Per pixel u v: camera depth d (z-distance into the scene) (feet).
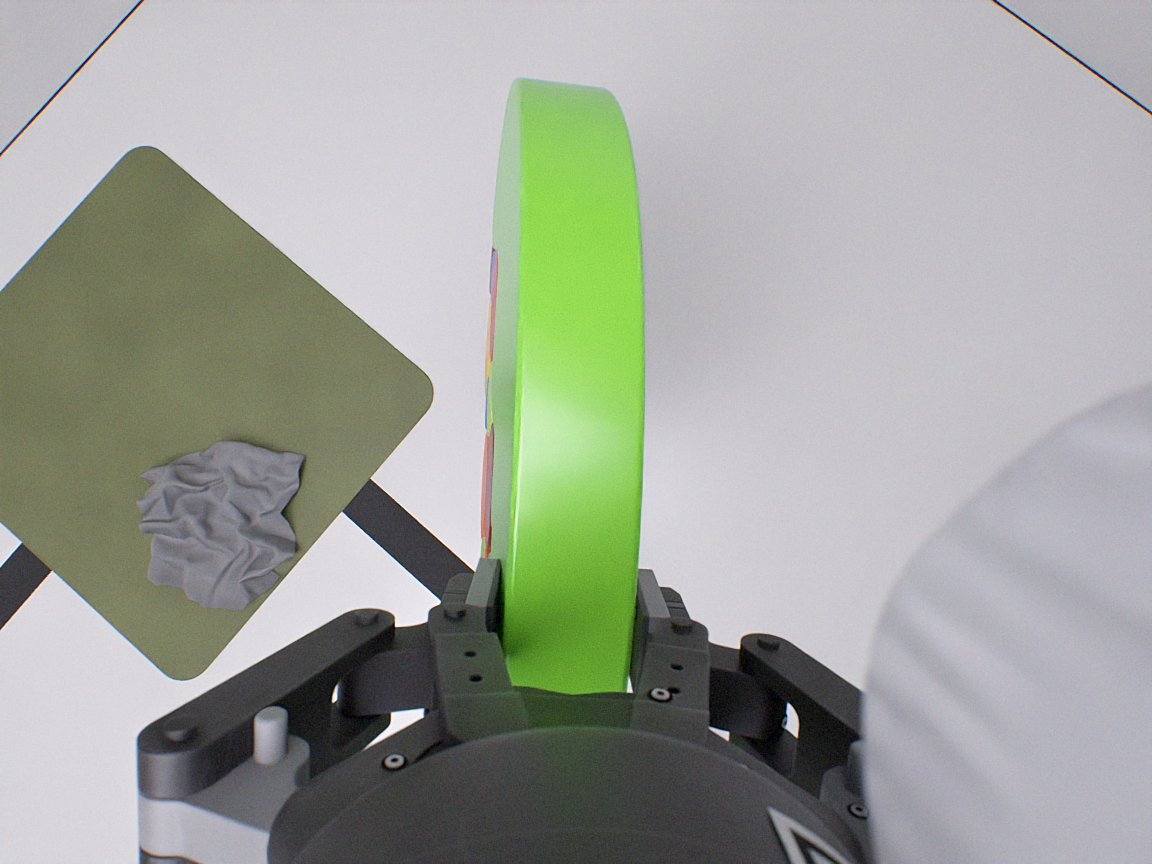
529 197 0.636
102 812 1.818
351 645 0.474
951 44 1.942
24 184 1.986
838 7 1.962
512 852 0.194
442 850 0.201
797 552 1.826
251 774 0.378
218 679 1.841
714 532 1.838
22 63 1.884
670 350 1.886
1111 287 1.866
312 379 1.903
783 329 1.882
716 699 0.522
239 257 1.941
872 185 1.911
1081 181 1.895
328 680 0.447
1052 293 1.869
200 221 1.954
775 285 1.894
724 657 0.537
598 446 0.591
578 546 0.588
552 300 0.606
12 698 1.852
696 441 1.861
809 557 1.824
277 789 0.368
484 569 0.640
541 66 1.972
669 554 1.836
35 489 1.897
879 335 1.873
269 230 1.951
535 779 0.223
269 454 1.854
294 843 0.310
